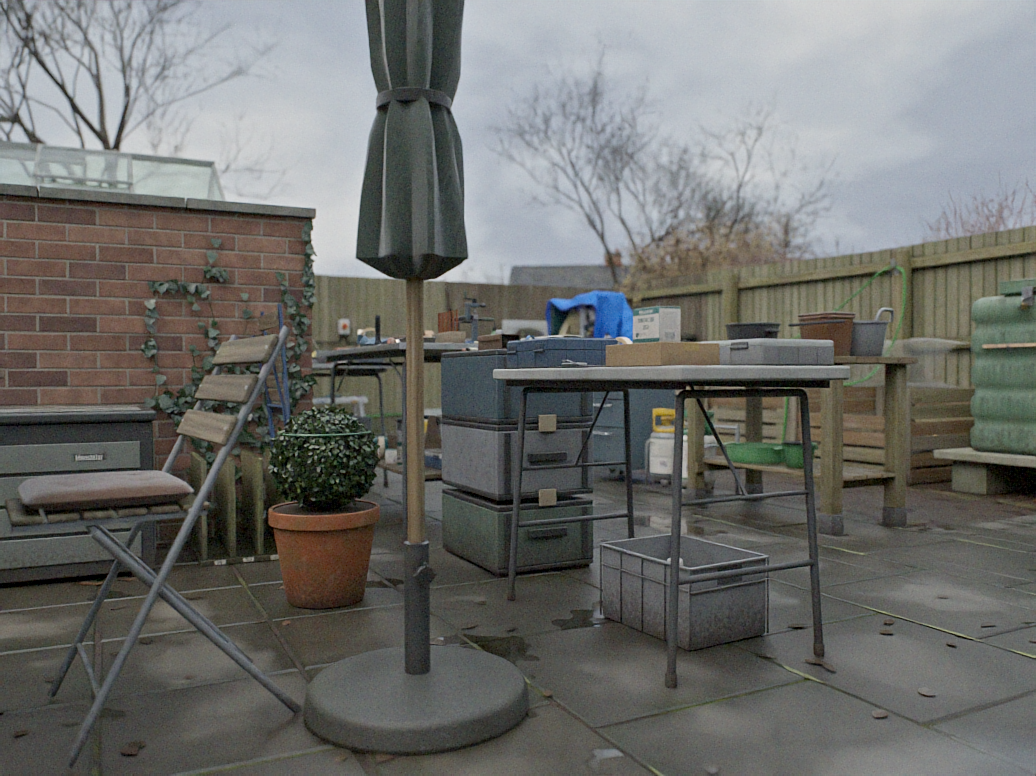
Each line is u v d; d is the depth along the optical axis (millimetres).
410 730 1565
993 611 2484
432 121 1728
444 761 1540
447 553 3361
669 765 1519
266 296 3762
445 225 1716
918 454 5318
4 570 2787
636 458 5401
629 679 1954
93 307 3448
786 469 4008
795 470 3964
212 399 1853
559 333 9204
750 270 8159
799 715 1737
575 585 2843
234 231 3695
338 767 1516
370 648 2187
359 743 1575
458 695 1687
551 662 2074
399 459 3851
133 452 2956
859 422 5616
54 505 1527
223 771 1499
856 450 5641
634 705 1799
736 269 8340
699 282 8861
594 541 3598
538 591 2765
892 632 2283
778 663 2060
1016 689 1867
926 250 6399
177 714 1755
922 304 6435
